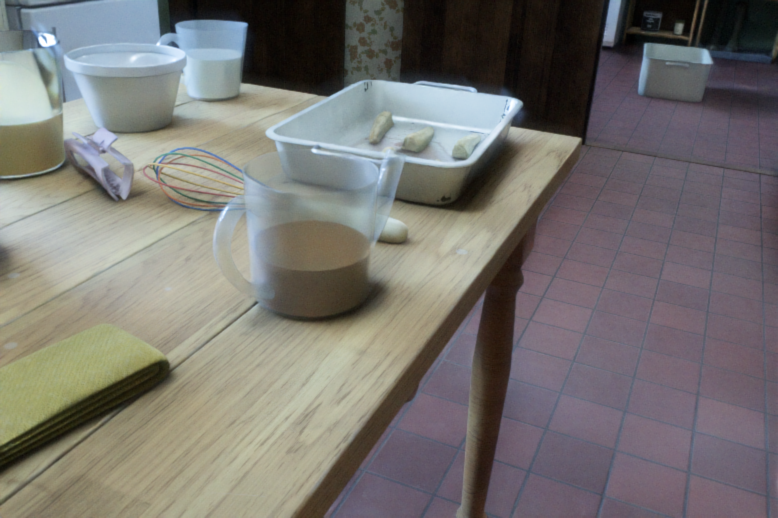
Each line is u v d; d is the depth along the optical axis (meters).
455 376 1.831
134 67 0.903
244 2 3.897
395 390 0.502
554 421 1.691
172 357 0.512
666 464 1.579
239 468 0.418
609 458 1.587
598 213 2.849
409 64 3.514
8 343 0.518
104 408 0.453
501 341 1.116
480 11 3.363
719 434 1.679
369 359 0.522
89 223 0.704
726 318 2.161
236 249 0.670
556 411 1.725
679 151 3.636
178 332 0.541
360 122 1.035
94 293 0.586
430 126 1.044
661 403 1.773
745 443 1.655
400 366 0.516
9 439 0.407
